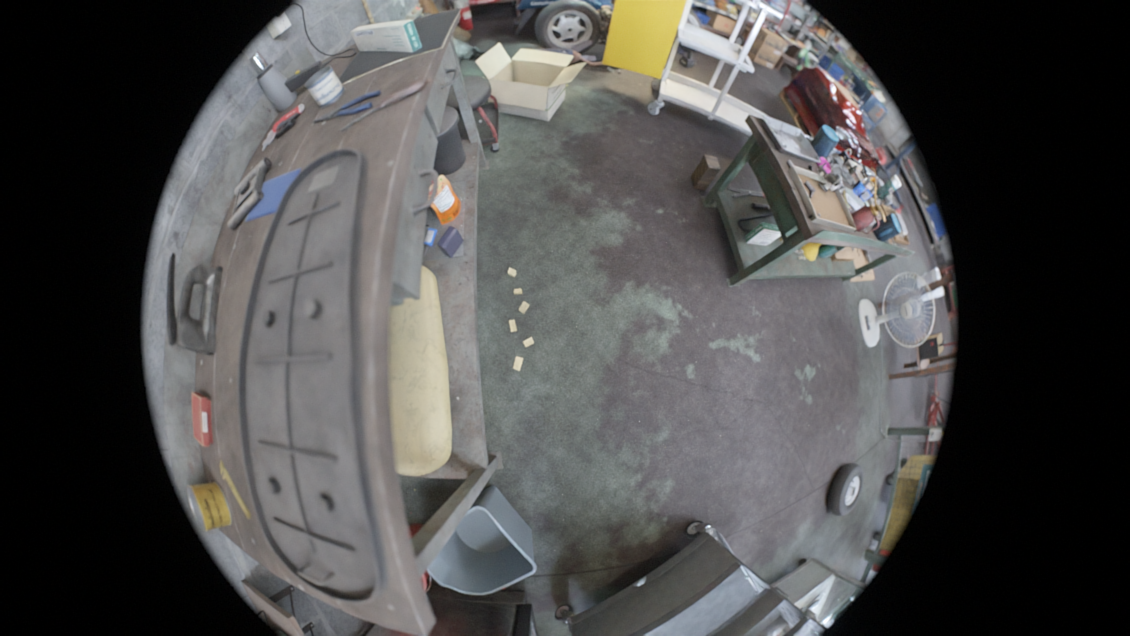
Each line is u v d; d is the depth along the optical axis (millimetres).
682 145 1299
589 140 1295
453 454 818
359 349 263
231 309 283
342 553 208
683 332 1075
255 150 388
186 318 198
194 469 185
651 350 1062
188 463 172
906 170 1394
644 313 1093
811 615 202
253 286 271
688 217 1190
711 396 1017
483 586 671
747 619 323
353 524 219
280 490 221
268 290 281
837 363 1023
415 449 713
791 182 617
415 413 741
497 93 1195
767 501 898
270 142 378
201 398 221
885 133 1666
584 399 1027
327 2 333
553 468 973
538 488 956
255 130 355
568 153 1273
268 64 252
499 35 1651
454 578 682
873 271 1147
